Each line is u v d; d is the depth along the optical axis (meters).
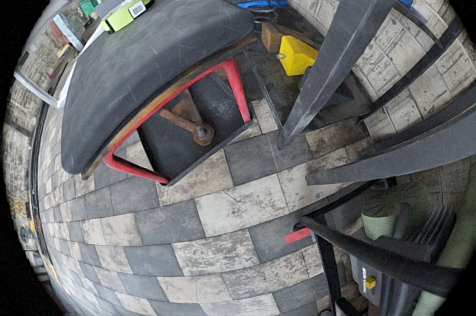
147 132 0.452
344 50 0.111
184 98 0.458
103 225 0.432
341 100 0.400
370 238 0.229
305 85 0.217
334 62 0.134
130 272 0.379
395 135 0.359
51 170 0.495
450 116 0.120
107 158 0.151
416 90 0.239
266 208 0.467
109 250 0.399
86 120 0.092
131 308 0.300
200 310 0.349
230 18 0.120
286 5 0.622
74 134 0.088
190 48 0.120
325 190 0.477
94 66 0.116
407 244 0.095
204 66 0.152
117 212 0.454
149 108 0.143
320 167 0.498
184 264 0.412
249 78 0.599
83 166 0.110
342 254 0.408
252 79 0.597
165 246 0.428
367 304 0.299
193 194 0.481
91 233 0.411
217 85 0.491
